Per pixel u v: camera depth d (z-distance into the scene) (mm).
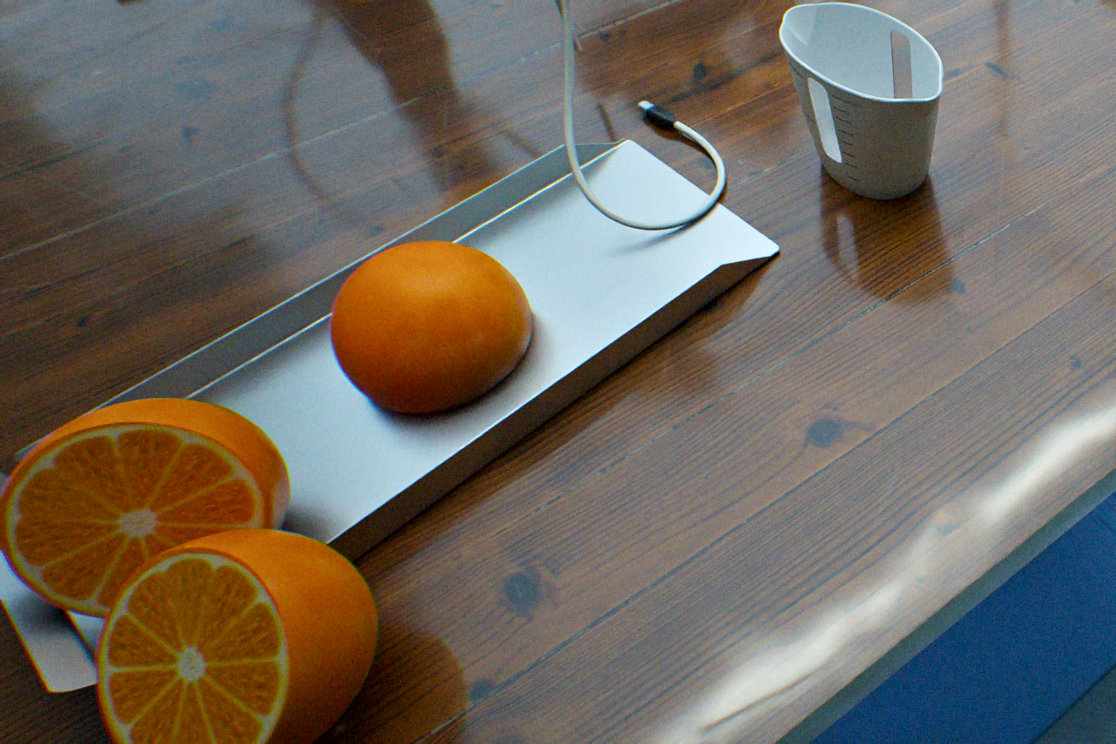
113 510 418
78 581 417
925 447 531
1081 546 1207
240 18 779
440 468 490
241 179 655
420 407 526
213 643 379
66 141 675
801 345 575
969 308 598
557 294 595
